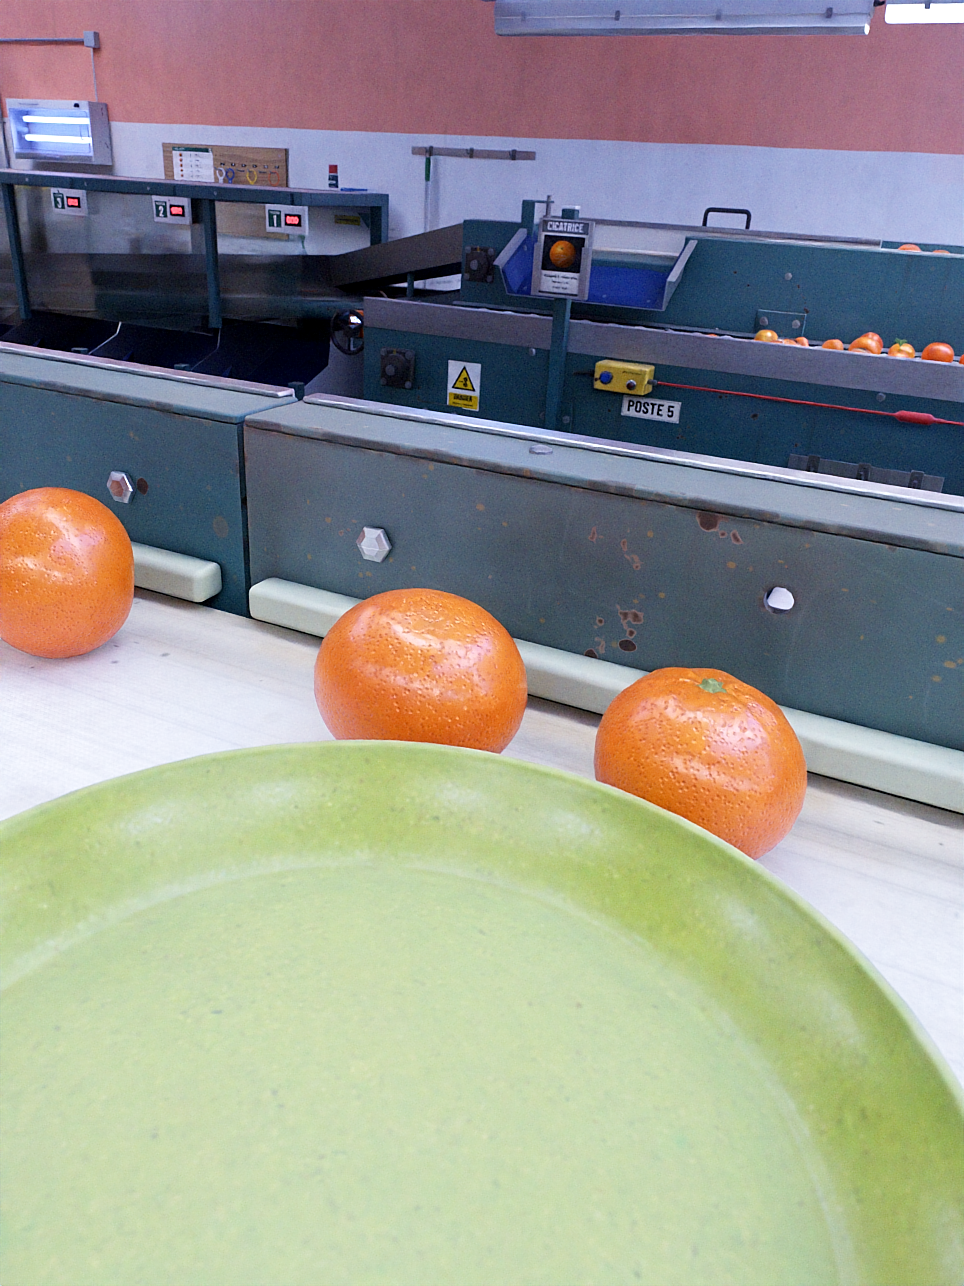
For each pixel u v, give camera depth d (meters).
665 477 0.312
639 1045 0.195
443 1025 0.197
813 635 0.294
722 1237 0.160
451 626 0.266
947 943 0.235
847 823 0.278
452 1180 0.168
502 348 2.236
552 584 0.327
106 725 0.305
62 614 0.319
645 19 3.233
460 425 0.356
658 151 4.652
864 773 0.286
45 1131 0.172
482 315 2.227
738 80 4.398
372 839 0.242
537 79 4.775
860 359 1.913
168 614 0.382
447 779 0.245
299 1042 0.192
